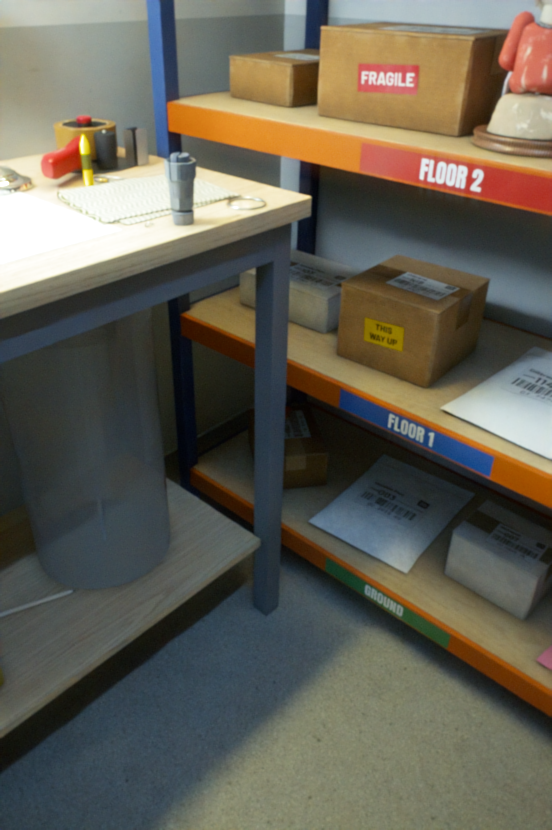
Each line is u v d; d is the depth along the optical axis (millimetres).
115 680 1363
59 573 1307
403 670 1392
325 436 1837
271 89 1215
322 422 1893
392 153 979
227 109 1187
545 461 1051
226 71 1475
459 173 923
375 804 1168
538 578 1259
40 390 1440
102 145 1114
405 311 1186
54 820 1139
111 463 1597
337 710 1315
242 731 1276
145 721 1290
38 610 1231
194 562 1335
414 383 1239
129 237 865
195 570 1318
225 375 1871
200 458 1748
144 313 1570
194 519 1439
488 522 1380
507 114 916
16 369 1377
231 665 1396
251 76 1237
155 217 931
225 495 1646
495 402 1144
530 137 908
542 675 1222
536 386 1180
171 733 1271
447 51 968
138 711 1308
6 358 776
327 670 1389
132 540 1384
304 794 1180
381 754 1242
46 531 1403
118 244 843
